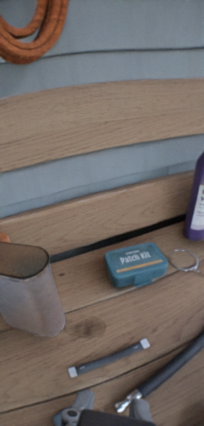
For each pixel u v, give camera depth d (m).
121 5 0.260
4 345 0.287
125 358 0.250
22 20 0.241
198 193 0.346
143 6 0.267
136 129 0.336
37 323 0.242
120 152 0.396
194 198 0.359
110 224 0.431
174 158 0.433
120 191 0.395
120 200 0.406
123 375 0.233
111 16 0.263
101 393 0.219
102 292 0.344
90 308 0.323
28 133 0.296
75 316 0.315
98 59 0.298
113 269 0.342
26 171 0.367
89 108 0.298
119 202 0.408
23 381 0.241
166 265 0.332
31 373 0.249
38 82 0.296
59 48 0.270
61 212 0.384
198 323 0.267
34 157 0.318
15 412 0.210
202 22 0.297
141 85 0.296
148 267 0.333
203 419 0.181
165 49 0.312
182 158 0.438
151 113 0.326
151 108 0.321
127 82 0.289
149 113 0.325
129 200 0.412
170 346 0.251
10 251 0.224
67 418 0.106
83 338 0.283
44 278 0.204
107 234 0.444
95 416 0.068
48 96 0.275
